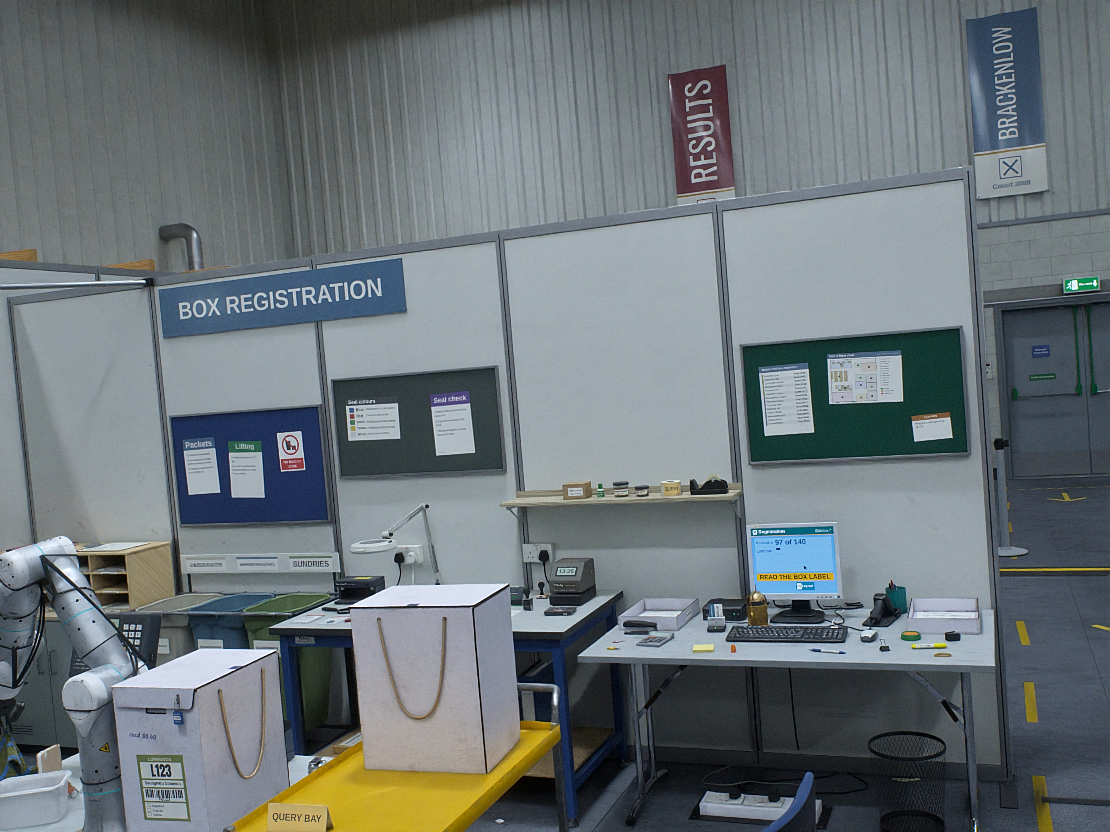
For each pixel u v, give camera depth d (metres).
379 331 5.346
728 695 4.824
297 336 5.523
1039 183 13.137
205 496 5.786
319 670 5.285
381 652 2.731
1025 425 13.548
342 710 5.583
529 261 5.027
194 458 5.794
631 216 4.829
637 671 4.974
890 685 4.562
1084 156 12.991
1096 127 12.892
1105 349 13.160
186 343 5.783
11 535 6.163
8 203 12.347
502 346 5.108
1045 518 10.506
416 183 16.298
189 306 5.748
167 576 5.831
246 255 16.287
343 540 5.508
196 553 5.858
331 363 5.460
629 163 15.063
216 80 15.884
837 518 4.594
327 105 16.767
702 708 4.872
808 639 4.097
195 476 5.800
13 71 12.522
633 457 4.908
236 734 2.727
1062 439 13.405
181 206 14.972
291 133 17.041
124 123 14.079
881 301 4.466
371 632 2.735
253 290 5.591
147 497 5.955
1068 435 13.377
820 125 14.087
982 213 13.449
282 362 5.568
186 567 5.806
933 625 4.073
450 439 5.222
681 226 4.752
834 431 4.555
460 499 5.246
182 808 2.634
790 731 4.732
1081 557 8.599
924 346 4.400
